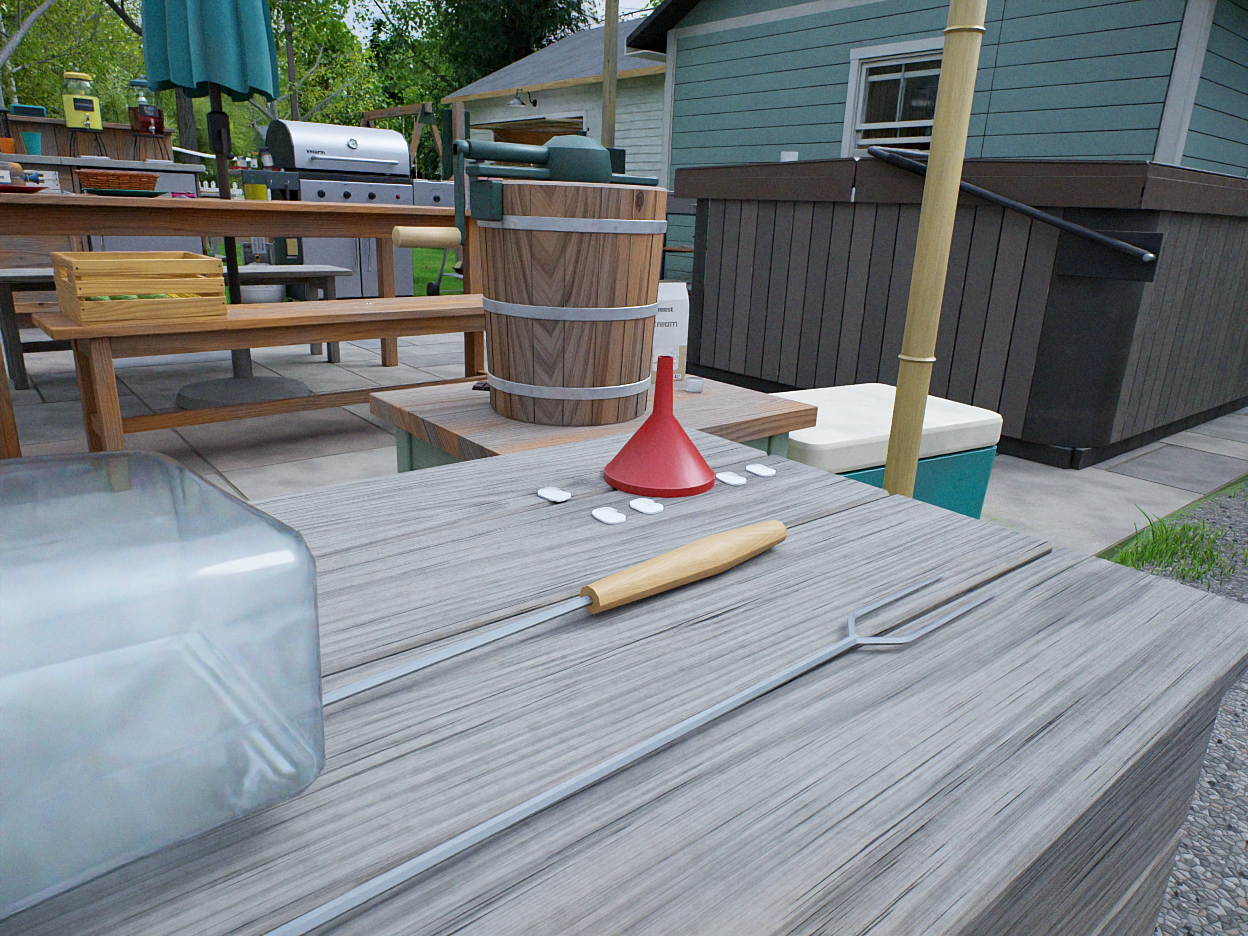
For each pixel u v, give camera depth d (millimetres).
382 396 1349
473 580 477
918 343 849
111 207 2428
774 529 525
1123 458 2875
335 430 2839
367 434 2806
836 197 3173
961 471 1683
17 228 2303
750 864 277
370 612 436
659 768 323
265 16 2840
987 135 6049
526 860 275
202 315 2197
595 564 505
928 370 860
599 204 1107
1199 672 409
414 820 291
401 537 538
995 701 377
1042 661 413
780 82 7382
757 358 3642
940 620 439
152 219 2501
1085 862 385
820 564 518
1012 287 2732
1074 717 367
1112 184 2436
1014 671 403
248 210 2663
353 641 407
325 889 261
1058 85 5627
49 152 4916
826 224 3253
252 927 247
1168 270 2708
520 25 20740
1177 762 456
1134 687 393
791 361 3497
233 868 267
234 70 2730
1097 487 2541
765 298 3552
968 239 2821
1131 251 2390
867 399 1800
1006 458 2815
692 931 250
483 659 395
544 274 1136
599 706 362
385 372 3821
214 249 7323
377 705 356
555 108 13663
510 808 302
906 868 278
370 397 1366
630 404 1245
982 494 1748
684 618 443
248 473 2367
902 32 6425
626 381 1223
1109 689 390
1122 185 2417
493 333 1222
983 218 2770
